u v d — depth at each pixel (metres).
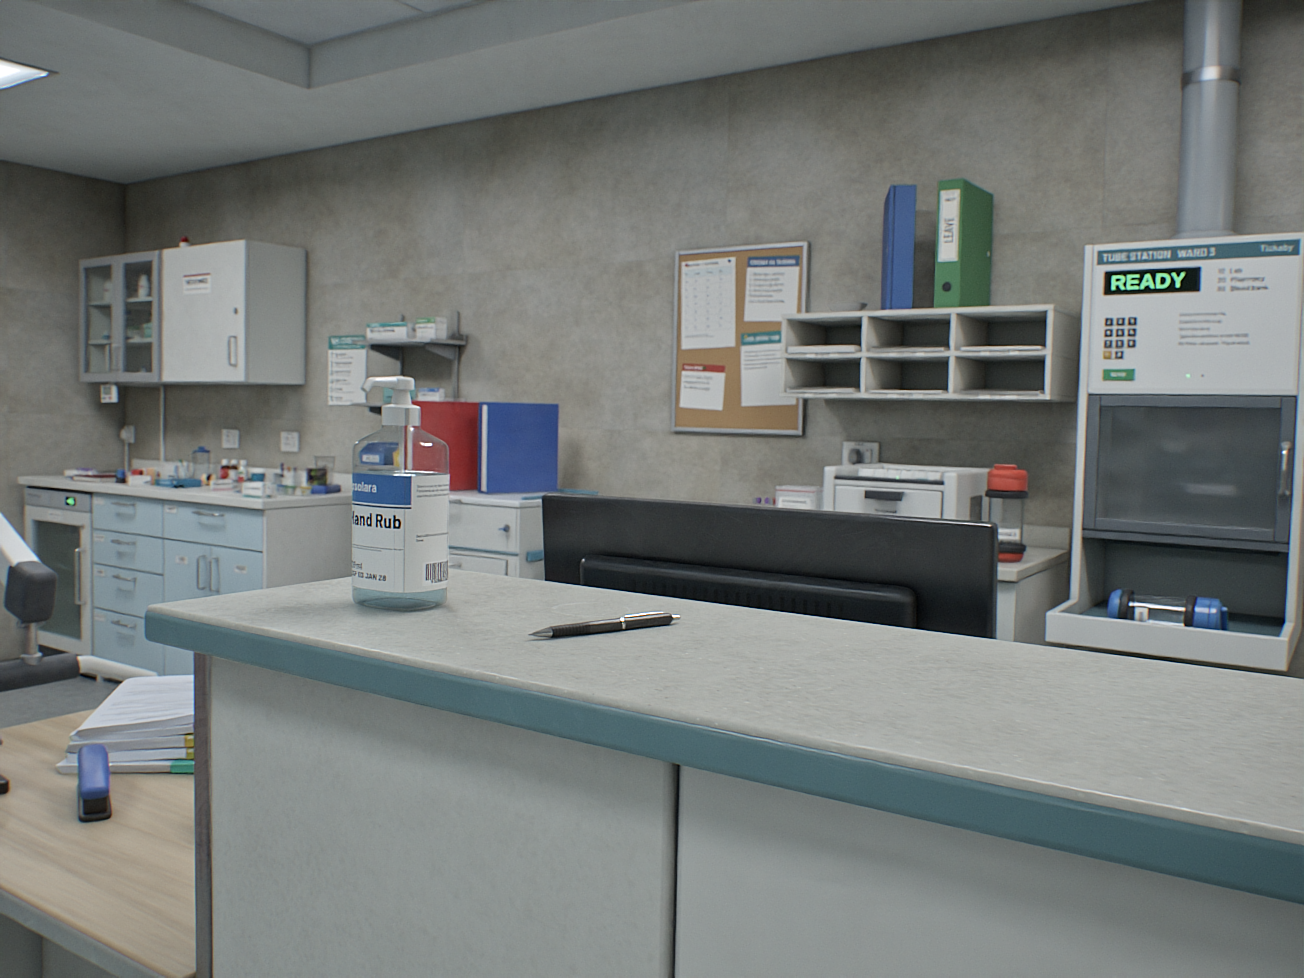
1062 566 3.035
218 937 0.957
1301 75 2.728
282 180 4.934
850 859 0.618
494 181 4.230
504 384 4.236
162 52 3.525
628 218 3.887
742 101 3.617
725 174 3.662
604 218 3.945
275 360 4.748
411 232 4.489
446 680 0.727
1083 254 3.037
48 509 5.040
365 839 0.844
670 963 0.696
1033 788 0.517
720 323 3.676
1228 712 0.649
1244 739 0.592
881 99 3.349
